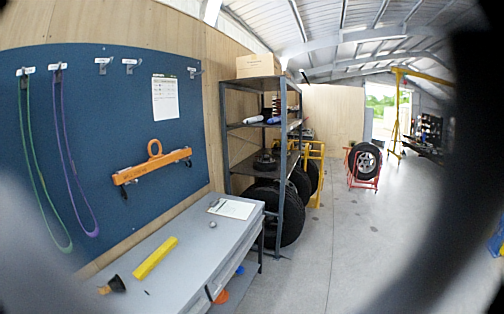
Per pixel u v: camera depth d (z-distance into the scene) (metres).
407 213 2.020
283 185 1.460
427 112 7.193
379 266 1.307
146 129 0.871
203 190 1.453
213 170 1.567
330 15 2.157
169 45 0.899
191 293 0.572
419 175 3.321
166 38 0.859
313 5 1.864
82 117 0.517
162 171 1.015
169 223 1.062
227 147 1.624
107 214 0.668
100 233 0.619
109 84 0.609
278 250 1.699
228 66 1.584
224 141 1.586
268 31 2.699
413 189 2.700
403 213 2.055
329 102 4.947
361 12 1.905
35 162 0.297
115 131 0.693
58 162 0.431
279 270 1.589
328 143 5.359
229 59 1.581
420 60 4.161
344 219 2.284
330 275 1.404
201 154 1.364
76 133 0.502
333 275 1.394
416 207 2.087
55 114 0.357
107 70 0.576
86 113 0.532
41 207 0.328
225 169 1.674
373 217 2.177
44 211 0.356
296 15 2.178
